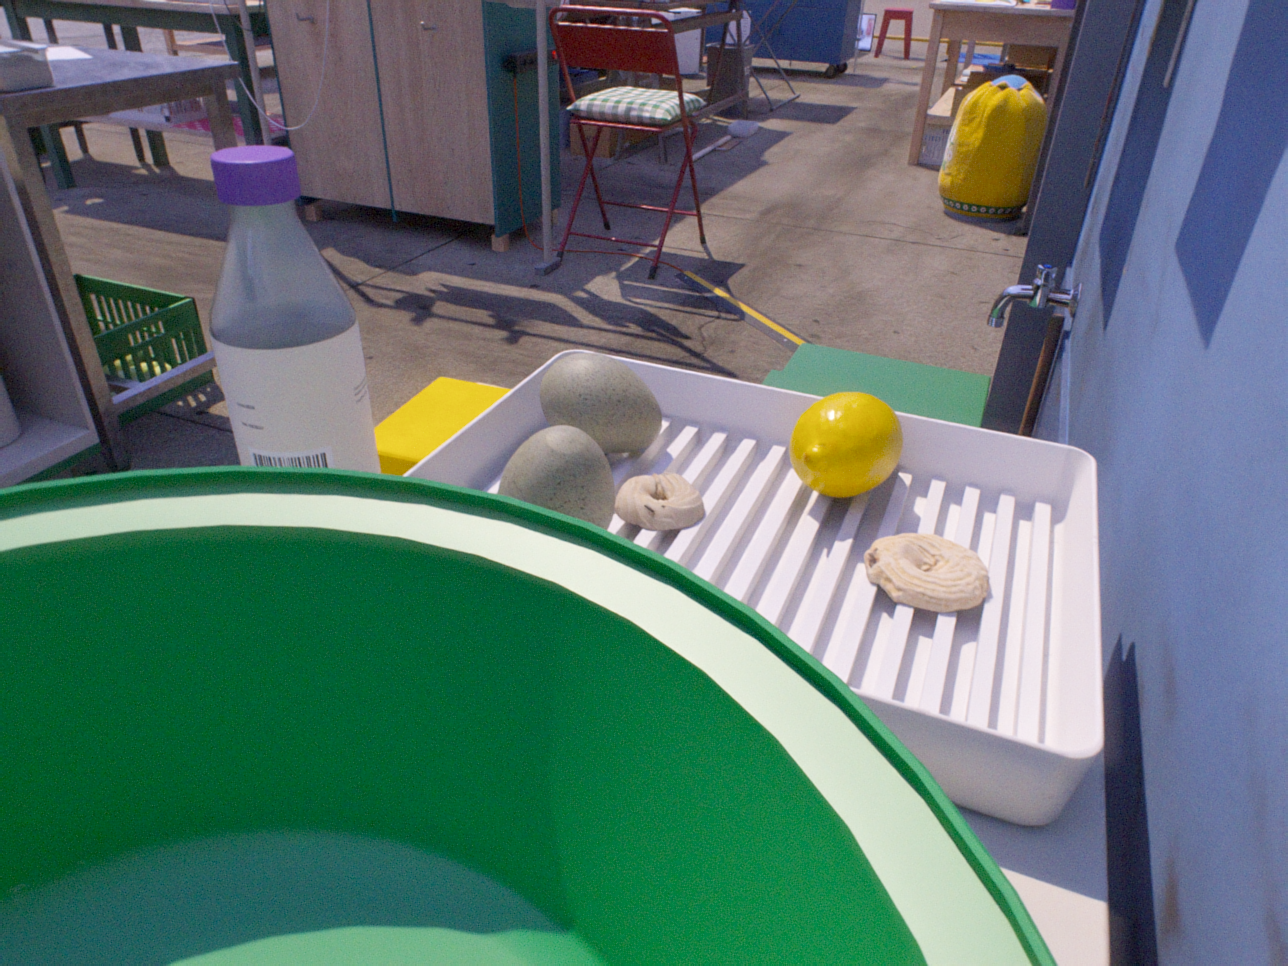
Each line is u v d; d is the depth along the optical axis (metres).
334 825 0.329
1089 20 1.530
